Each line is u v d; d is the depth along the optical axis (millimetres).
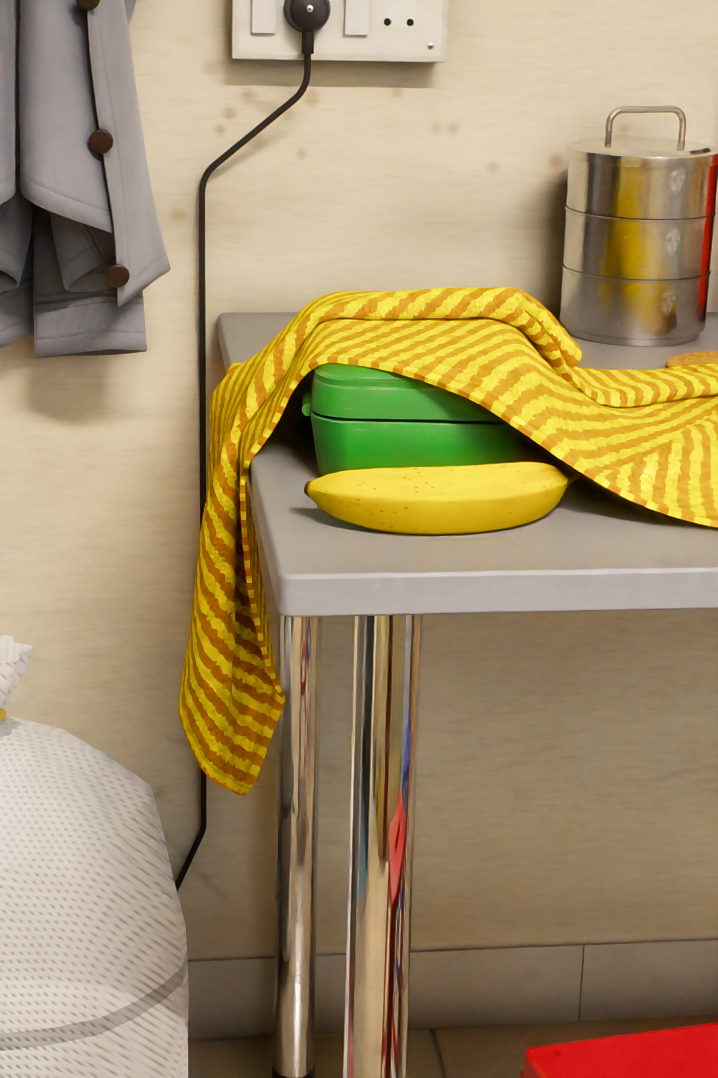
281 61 1588
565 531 1080
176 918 1574
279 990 1775
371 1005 1146
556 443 1101
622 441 1234
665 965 1914
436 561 1024
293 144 1611
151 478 1690
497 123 1626
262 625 1337
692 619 1799
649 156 1498
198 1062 1842
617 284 1536
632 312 1539
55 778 1513
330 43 1555
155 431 1677
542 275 1674
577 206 1546
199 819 1804
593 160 1518
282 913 1747
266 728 1389
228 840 1815
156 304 1641
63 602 1718
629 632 1795
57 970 1484
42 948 1478
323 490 1066
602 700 1815
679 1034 1073
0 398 1651
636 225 1517
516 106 1624
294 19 1522
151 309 1642
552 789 1839
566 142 1639
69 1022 1496
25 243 1515
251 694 1384
